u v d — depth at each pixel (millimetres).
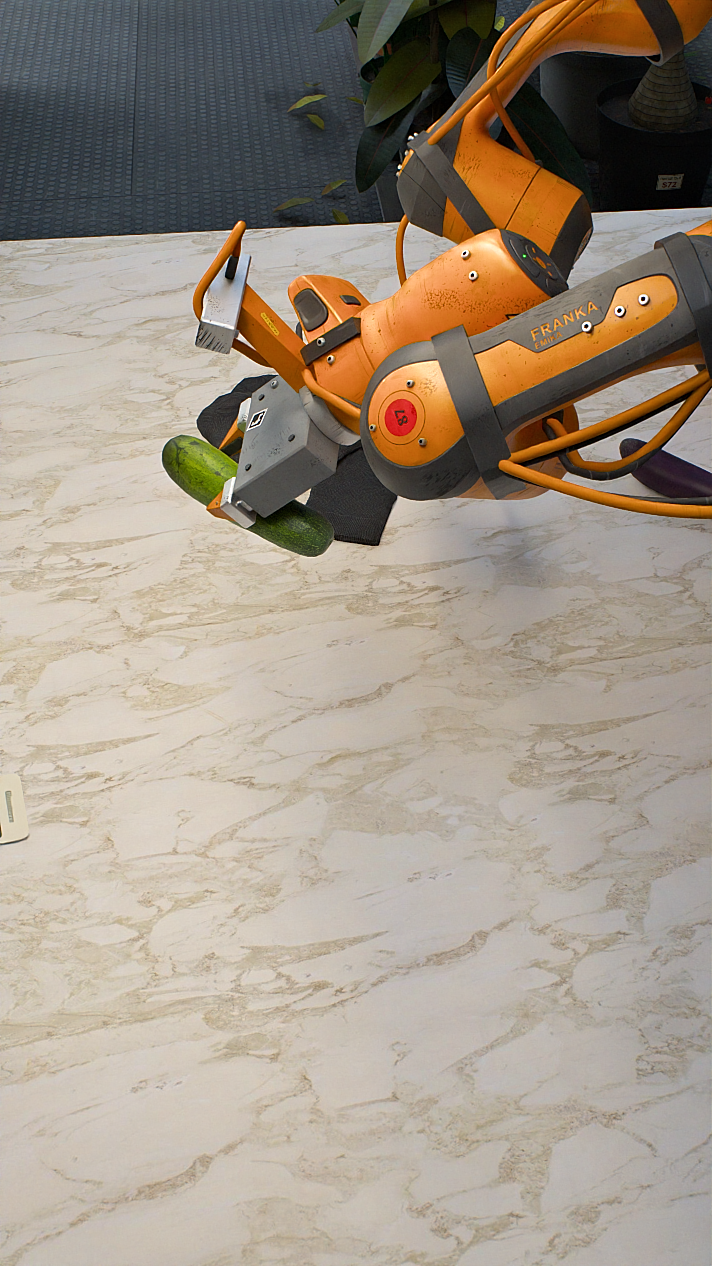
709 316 819
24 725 1361
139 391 1761
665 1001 1143
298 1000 1145
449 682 1400
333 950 1178
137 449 1676
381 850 1252
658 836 1262
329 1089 1089
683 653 1428
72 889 1223
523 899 1214
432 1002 1143
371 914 1204
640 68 3671
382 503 1588
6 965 1169
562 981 1157
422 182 1278
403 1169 1043
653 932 1190
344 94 4153
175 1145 1057
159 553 1541
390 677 1405
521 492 985
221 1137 1061
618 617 1466
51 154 3880
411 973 1162
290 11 4612
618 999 1144
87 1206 1024
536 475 859
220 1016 1135
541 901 1213
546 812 1282
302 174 3791
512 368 866
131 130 3986
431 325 975
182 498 1609
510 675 1406
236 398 1721
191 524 1576
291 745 1341
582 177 3227
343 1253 999
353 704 1379
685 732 1351
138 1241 1006
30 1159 1050
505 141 3267
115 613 1473
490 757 1330
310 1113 1075
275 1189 1033
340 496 1598
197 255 2001
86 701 1383
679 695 1386
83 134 3968
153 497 1610
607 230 2049
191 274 1964
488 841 1259
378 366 931
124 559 1534
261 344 1025
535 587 1499
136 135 3963
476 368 873
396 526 1572
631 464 877
